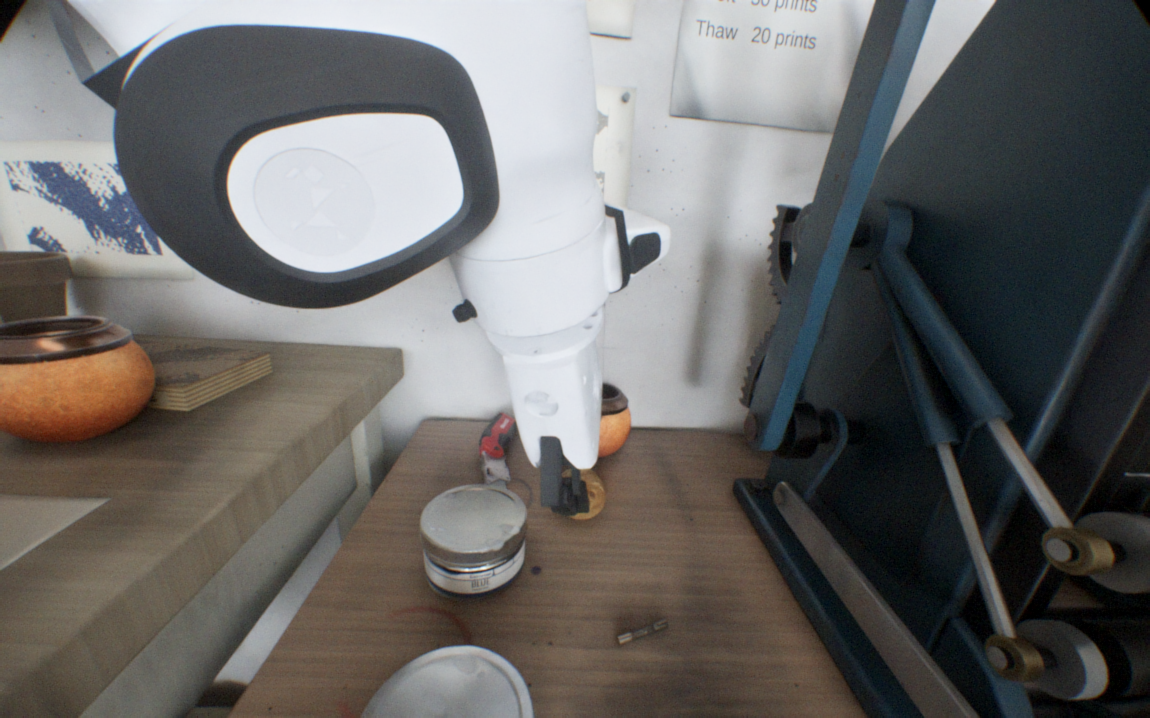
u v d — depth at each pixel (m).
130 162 0.123
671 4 0.469
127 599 0.208
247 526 0.288
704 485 0.502
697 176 0.531
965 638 0.240
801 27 0.479
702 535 0.422
